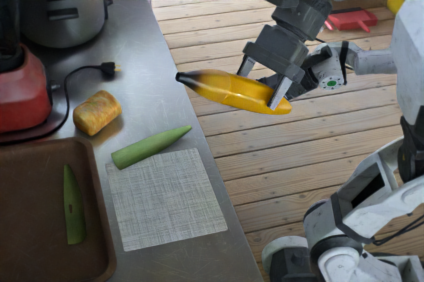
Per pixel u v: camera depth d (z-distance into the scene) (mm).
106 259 1155
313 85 1658
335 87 1637
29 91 1375
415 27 1234
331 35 3460
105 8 1728
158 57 1669
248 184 2581
